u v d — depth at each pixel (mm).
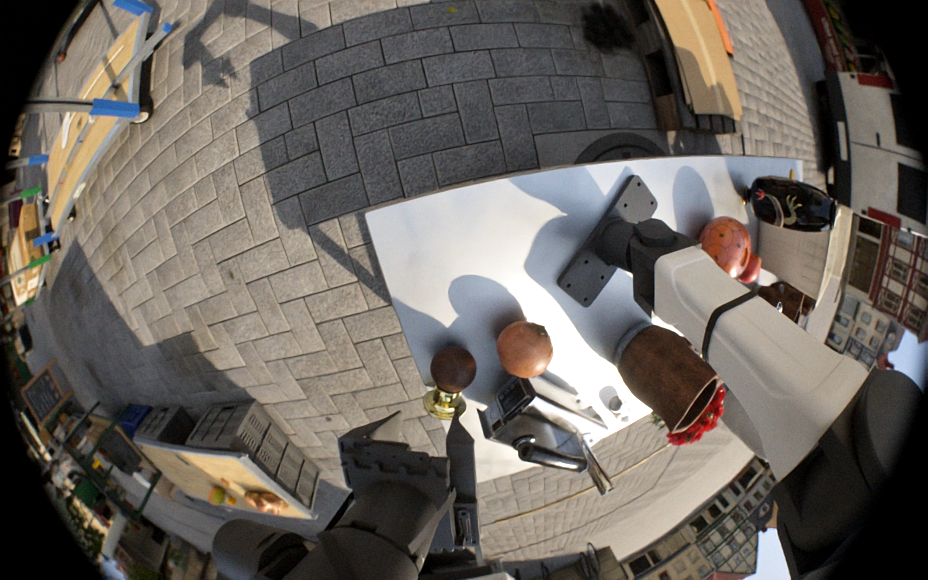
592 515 2110
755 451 1168
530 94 723
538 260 337
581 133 788
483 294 340
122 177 464
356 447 170
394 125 703
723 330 117
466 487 160
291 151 663
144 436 563
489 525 1650
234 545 57
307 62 577
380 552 78
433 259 315
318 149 684
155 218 589
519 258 332
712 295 140
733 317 114
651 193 322
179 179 579
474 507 150
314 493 961
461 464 164
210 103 526
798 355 62
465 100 705
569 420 338
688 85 606
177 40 349
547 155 799
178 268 677
